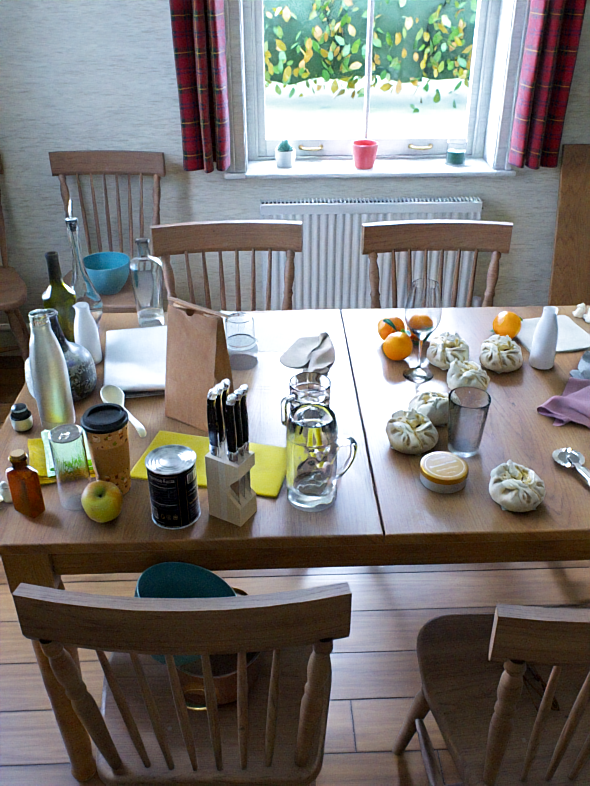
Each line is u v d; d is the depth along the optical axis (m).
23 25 2.833
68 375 1.661
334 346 1.938
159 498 1.321
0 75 2.915
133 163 3.030
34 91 2.949
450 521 1.370
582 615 0.992
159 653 1.045
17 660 2.050
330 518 1.377
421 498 1.425
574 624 0.985
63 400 1.576
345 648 2.085
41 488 1.449
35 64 2.901
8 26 2.832
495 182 3.201
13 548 1.321
